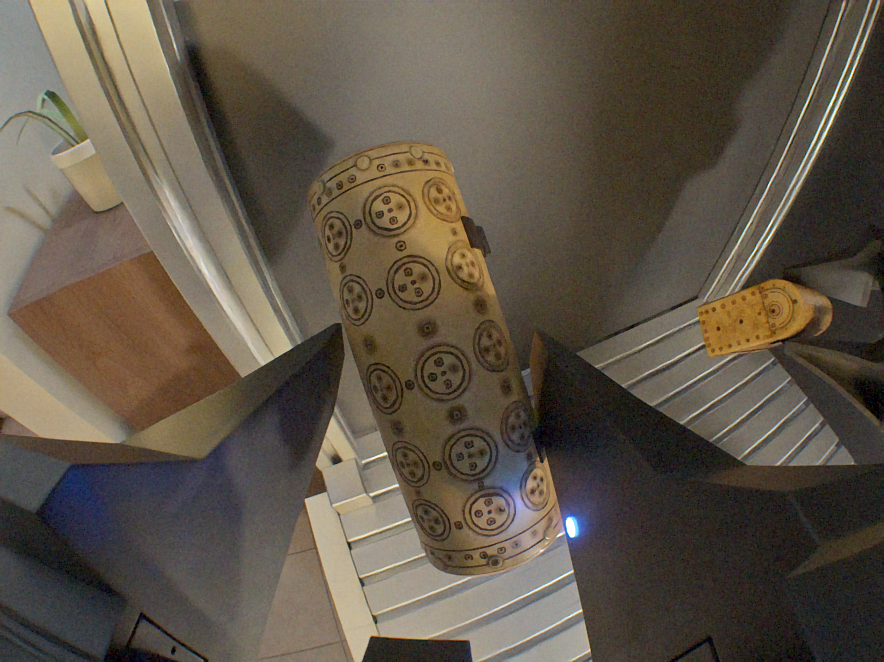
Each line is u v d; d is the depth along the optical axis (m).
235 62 0.138
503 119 0.212
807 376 0.405
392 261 0.081
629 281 0.410
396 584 0.320
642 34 0.194
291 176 0.190
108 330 0.462
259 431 0.061
